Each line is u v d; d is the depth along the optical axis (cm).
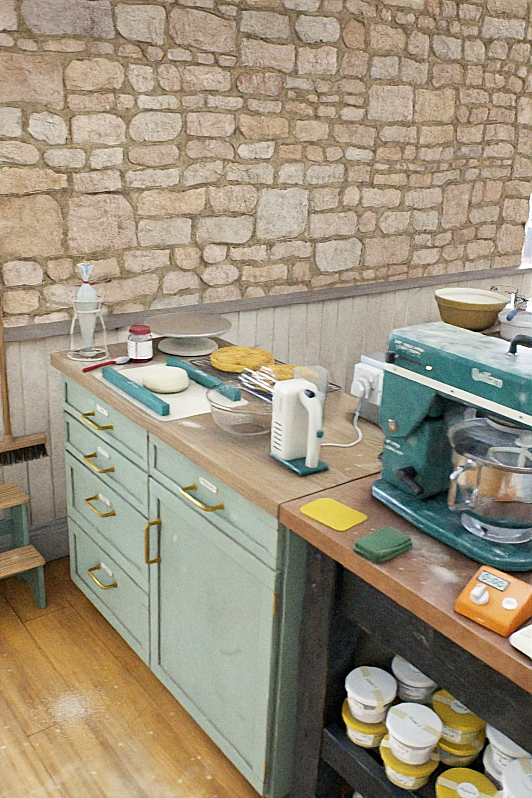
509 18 381.5
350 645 164.7
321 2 313.5
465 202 403.5
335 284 365.2
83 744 220.1
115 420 223.9
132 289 300.4
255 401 215.2
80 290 238.1
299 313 349.3
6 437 274.6
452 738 156.4
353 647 165.6
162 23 276.0
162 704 236.2
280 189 329.3
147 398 205.1
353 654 166.4
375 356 203.9
